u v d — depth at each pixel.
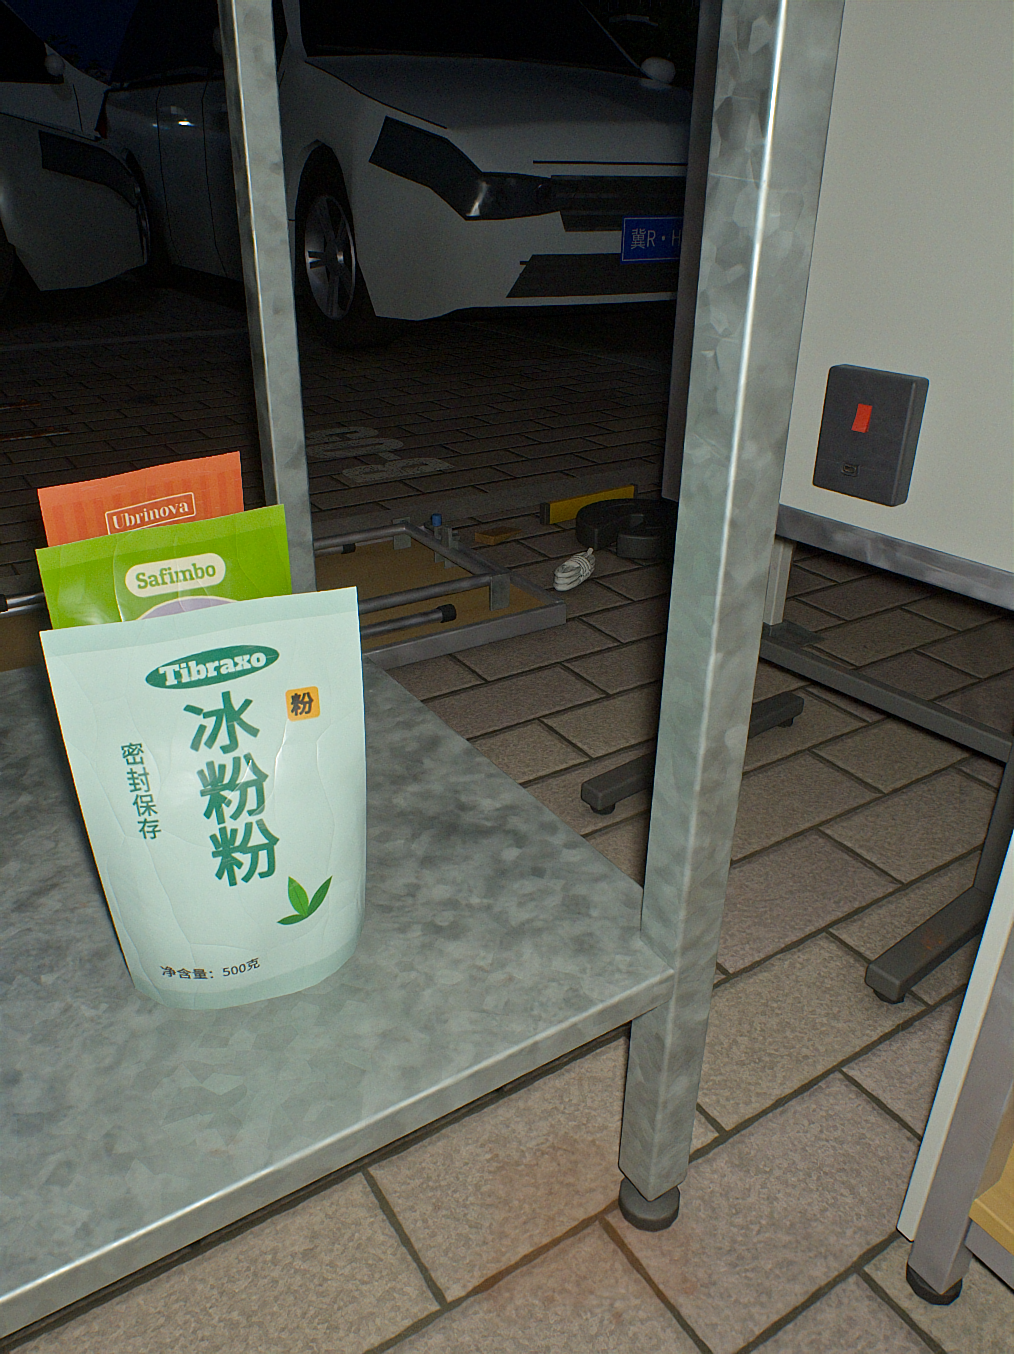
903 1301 0.600
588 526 1.754
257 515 0.592
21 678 0.832
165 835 0.469
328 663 0.491
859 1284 0.609
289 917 0.506
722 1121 0.714
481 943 0.555
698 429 0.425
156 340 3.827
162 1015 0.505
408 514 1.944
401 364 3.407
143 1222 0.405
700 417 0.422
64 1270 0.388
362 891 0.550
